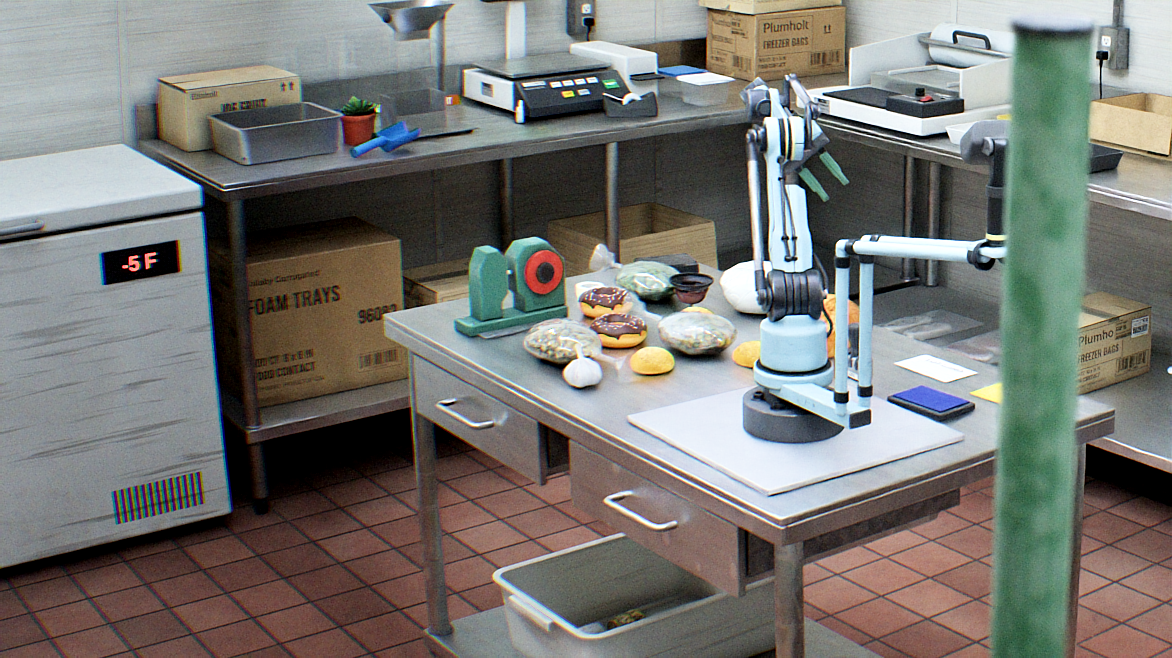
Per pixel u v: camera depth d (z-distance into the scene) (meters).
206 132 4.497
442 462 4.847
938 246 2.429
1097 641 4.048
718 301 3.434
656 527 2.622
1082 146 0.552
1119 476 5.044
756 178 2.718
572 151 5.740
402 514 4.479
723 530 2.561
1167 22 5.224
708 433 2.722
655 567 3.574
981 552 4.503
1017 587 0.578
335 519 4.407
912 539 4.561
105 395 3.980
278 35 4.888
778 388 2.703
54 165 4.220
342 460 4.797
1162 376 5.166
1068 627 3.018
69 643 3.578
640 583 3.549
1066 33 0.538
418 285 4.944
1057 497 0.573
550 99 5.085
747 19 5.762
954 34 5.472
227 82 4.551
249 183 4.197
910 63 5.593
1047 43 0.539
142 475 4.084
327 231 4.755
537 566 3.361
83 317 3.909
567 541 4.408
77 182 4.057
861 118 5.142
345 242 4.657
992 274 5.853
